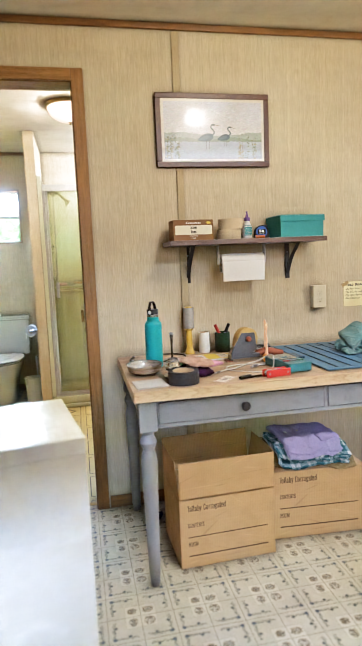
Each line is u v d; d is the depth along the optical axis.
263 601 1.777
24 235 4.862
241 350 2.205
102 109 2.302
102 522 2.370
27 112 3.550
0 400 4.376
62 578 1.211
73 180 4.899
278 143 2.488
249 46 2.407
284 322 2.597
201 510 1.974
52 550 1.196
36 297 4.175
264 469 2.018
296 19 2.330
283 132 2.487
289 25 2.387
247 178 2.475
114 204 2.359
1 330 4.709
